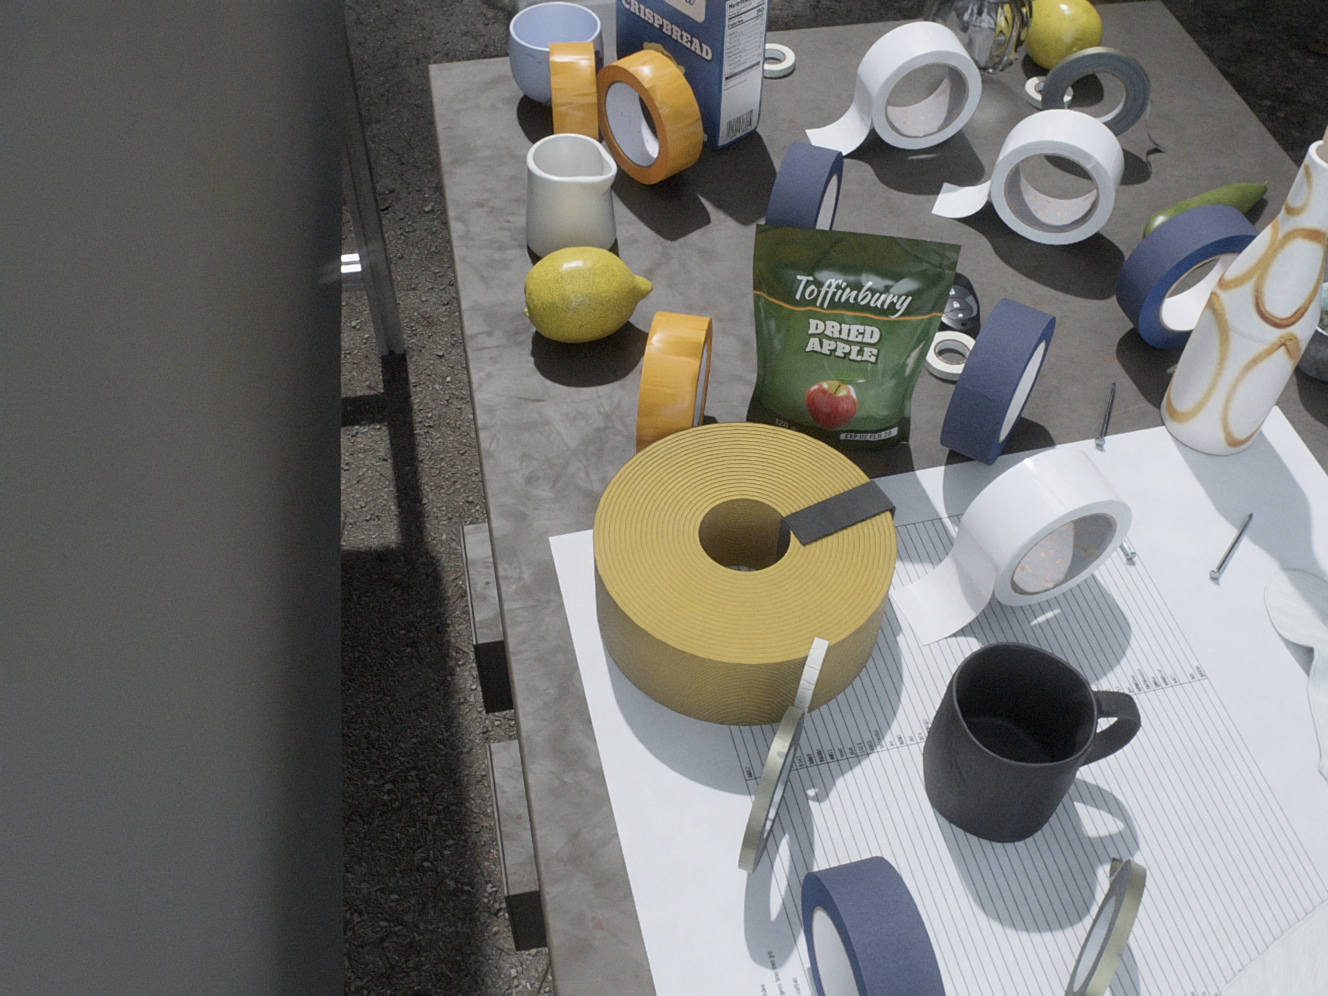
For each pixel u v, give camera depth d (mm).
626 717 841
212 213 775
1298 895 767
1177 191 1197
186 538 636
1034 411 1017
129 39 623
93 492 502
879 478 971
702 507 855
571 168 1119
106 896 463
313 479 1055
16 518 421
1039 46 1282
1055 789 746
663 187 1189
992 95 1290
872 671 865
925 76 1309
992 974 737
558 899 764
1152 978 736
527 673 862
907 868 778
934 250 856
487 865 1773
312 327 1141
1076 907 763
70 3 534
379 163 2755
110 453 529
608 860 780
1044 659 770
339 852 972
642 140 1200
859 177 1202
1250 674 866
